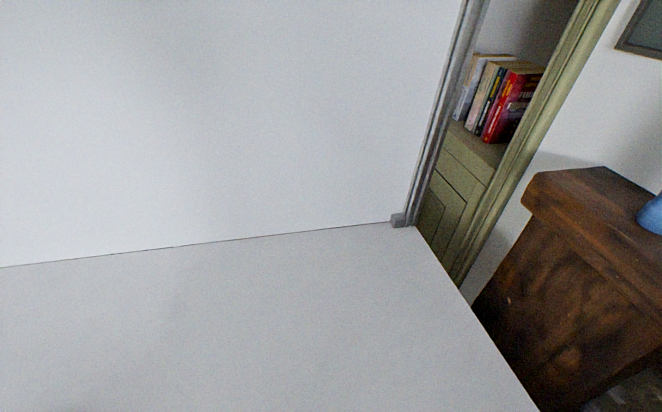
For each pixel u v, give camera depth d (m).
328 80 0.511
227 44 0.449
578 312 0.480
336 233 0.726
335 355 0.502
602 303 0.443
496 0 1.065
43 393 0.448
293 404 0.445
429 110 0.586
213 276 0.620
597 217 0.428
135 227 0.626
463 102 0.979
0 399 0.441
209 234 0.677
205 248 0.679
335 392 0.459
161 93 0.474
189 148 0.540
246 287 0.601
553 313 0.523
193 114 0.504
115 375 0.470
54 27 0.398
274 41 0.459
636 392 0.472
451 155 0.962
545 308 0.536
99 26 0.407
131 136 0.507
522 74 0.770
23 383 0.458
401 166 0.660
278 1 0.428
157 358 0.491
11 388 0.452
